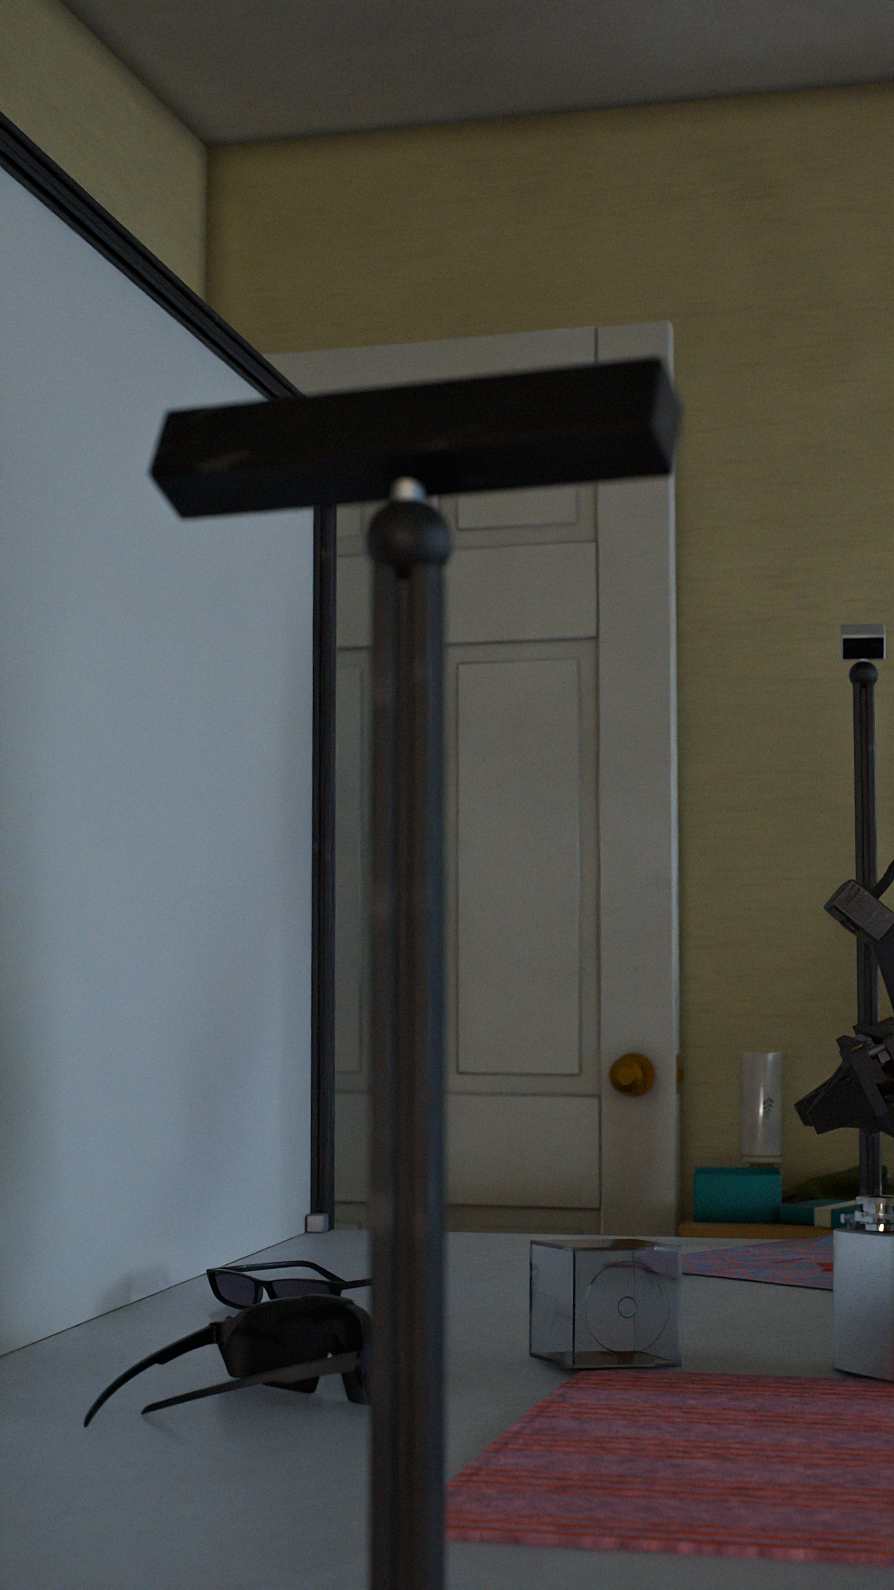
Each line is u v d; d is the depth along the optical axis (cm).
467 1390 138.8
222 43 333.2
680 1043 344.2
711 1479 112.1
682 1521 103.4
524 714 332.9
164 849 185.6
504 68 342.5
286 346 369.0
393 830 69.4
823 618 343.6
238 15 323.5
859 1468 114.5
